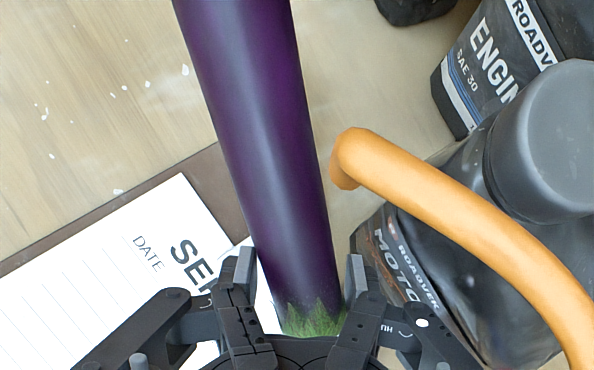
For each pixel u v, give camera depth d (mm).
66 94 298
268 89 208
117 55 303
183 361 196
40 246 299
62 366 307
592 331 68
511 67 267
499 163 142
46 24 292
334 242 349
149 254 314
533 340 207
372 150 65
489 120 162
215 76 205
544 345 214
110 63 302
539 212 145
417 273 235
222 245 325
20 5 288
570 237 179
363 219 353
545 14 227
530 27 239
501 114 144
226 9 198
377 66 345
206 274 324
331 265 234
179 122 316
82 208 306
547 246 175
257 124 210
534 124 130
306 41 331
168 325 179
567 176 134
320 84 336
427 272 222
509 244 65
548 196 134
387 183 65
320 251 228
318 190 228
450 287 206
